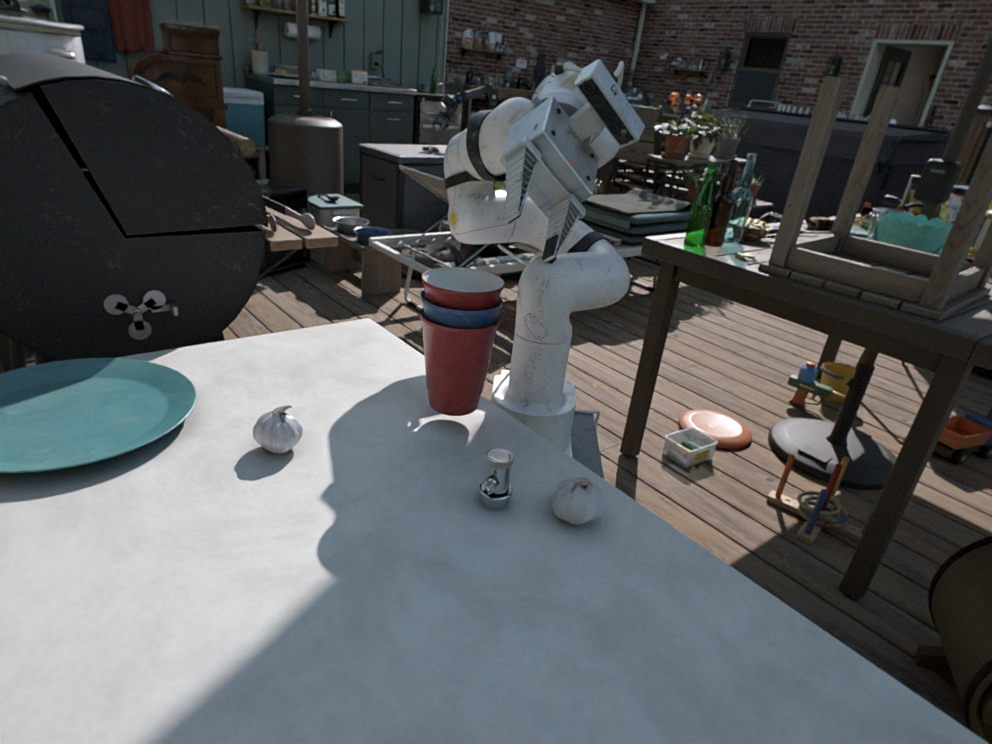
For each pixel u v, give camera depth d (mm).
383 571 547
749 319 3662
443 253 3771
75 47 1770
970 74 8975
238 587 515
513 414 887
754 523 1907
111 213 1082
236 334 2782
